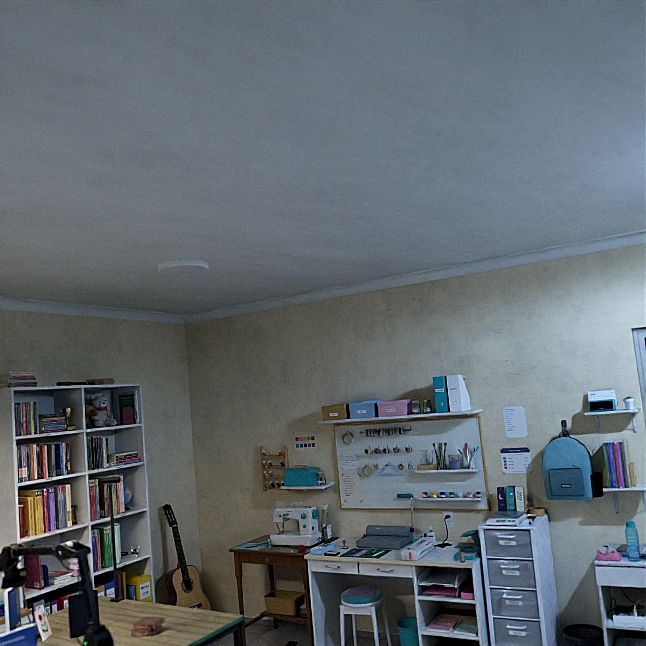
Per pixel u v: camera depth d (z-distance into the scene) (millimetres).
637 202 3276
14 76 1559
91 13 1343
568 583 4099
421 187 2733
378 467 4777
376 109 1937
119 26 1399
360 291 4972
